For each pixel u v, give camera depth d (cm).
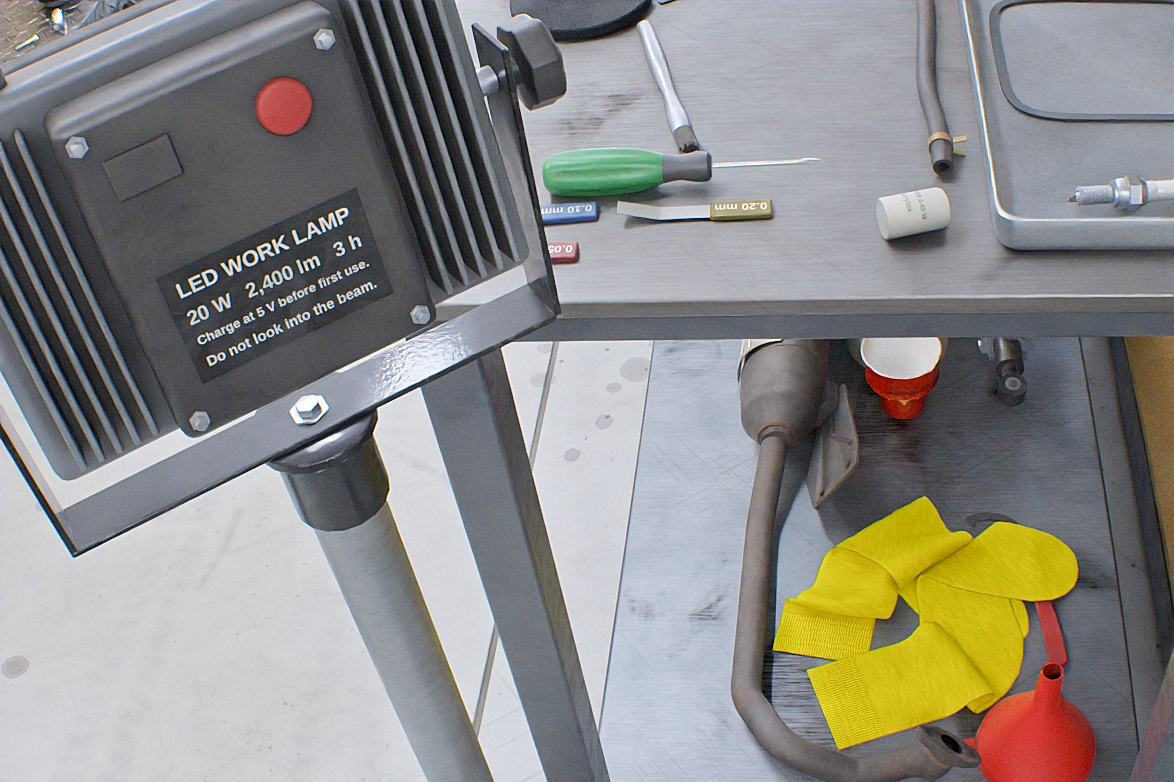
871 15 83.8
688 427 150.8
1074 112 73.5
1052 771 111.8
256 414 54.0
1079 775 112.7
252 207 42.6
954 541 131.0
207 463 52.5
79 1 255.2
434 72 44.9
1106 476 162.4
